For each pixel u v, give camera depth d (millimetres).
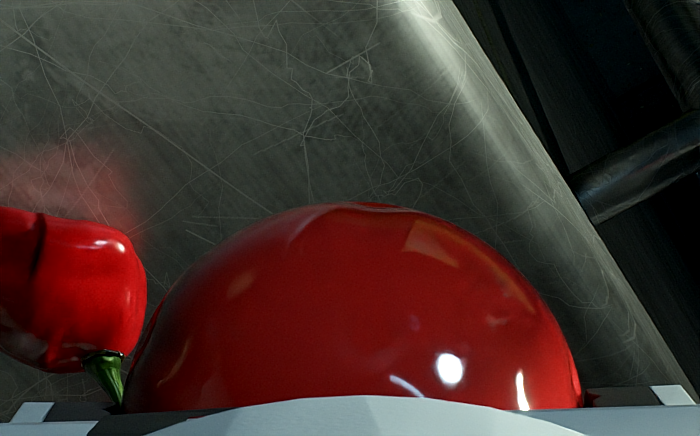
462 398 258
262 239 272
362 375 256
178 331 269
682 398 272
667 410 229
